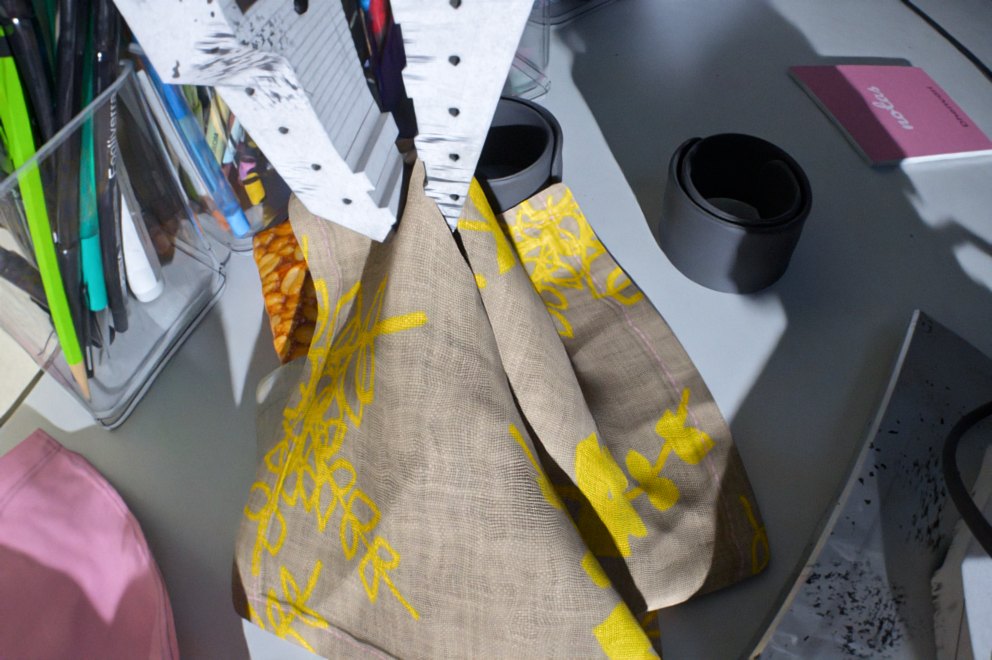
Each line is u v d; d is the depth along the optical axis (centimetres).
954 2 37.2
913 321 17.0
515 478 10.6
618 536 13.4
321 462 13.0
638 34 29.5
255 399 17.7
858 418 16.7
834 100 25.6
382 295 11.8
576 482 13.0
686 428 16.6
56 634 12.4
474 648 10.2
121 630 12.5
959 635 10.3
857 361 17.9
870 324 18.7
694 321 19.0
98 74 12.6
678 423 16.7
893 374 16.0
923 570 12.3
